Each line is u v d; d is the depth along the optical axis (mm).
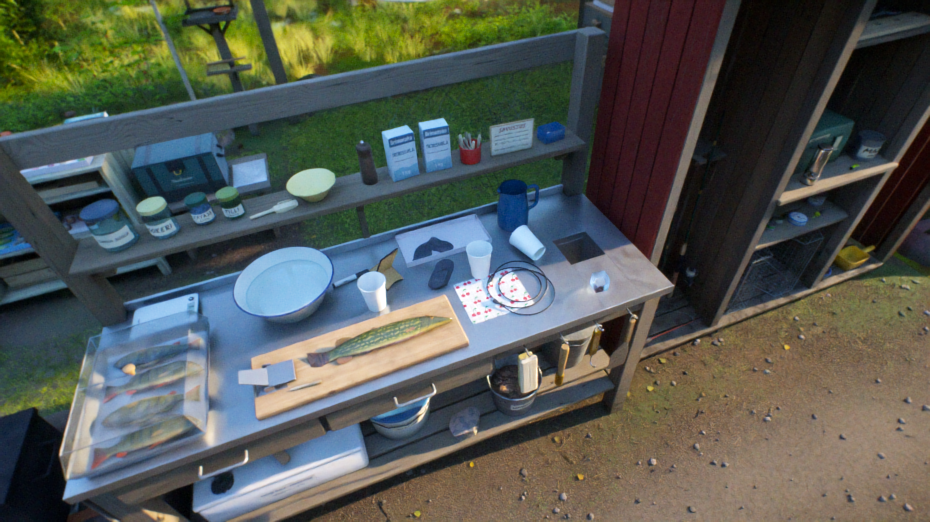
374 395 1363
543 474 2001
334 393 1341
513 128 1634
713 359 2374
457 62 1508
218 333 1524
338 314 1560
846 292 2652
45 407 2340
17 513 1346
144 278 2983
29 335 2683
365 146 1503
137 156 2722
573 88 1701
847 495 1891
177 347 1467
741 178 2016
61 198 2503
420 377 1390
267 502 1730
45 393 2392
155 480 1270
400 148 1523
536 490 1955
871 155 2038
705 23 1279
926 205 2461
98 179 2577
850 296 2629
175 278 2972
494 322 1507
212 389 1373
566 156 1887
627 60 1615
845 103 2184
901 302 2585
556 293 1586
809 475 1952
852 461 1985
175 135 1343
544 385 2058
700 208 2292
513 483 1979
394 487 1989
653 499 1912
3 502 1294
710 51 1306
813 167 1908
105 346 1359
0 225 2740
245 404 1333
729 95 1956
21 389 2422
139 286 2933
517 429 2151
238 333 1520
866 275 2738
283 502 1751
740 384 2267
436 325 1455
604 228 1817
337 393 1346
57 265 1380
